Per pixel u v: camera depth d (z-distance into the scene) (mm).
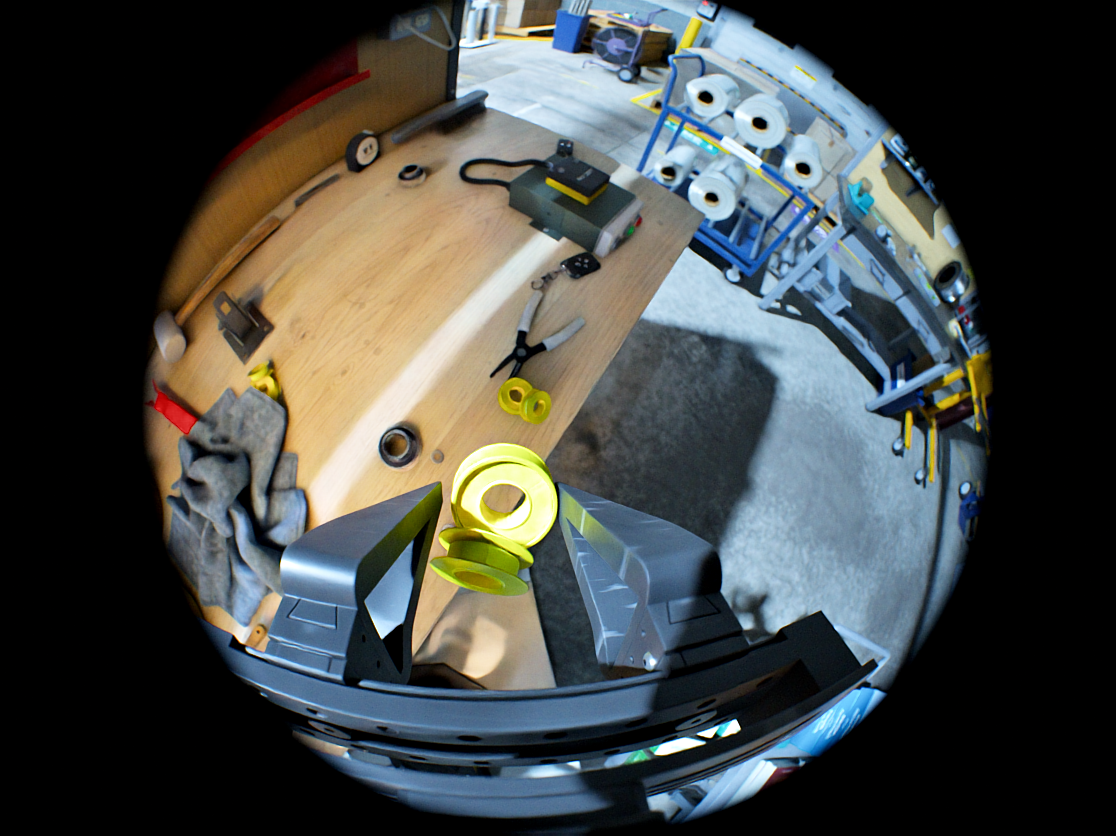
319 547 62
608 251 539
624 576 80
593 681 1086
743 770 483
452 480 392
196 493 253
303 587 55
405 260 476
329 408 386
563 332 472
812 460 1613
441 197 533
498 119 656
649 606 69
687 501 1399
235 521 284
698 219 648
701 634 61
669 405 1529
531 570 1195
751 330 1804
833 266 1741
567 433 1393
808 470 1586
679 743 772
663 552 75
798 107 3088
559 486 136
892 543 1578
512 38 3056
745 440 1556
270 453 325
